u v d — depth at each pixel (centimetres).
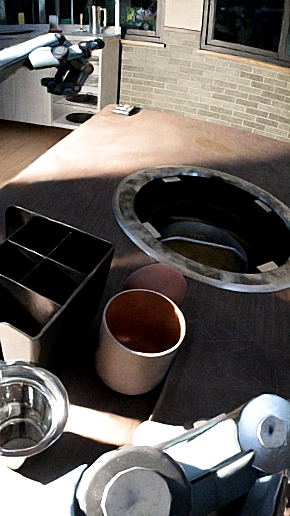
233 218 61.6
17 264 37.4
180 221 72.2
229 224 66.9
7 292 33.0
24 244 39.7
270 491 5.5
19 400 28.3
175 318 29.9
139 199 65.4
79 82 45.6
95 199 60.6
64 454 27.0
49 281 35.2
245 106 217.2
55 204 60.2
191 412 27.9
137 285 37.1
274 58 188.7
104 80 232.4
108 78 239.0
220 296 39.5
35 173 70.3
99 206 58.7
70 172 69.7
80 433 28.5
